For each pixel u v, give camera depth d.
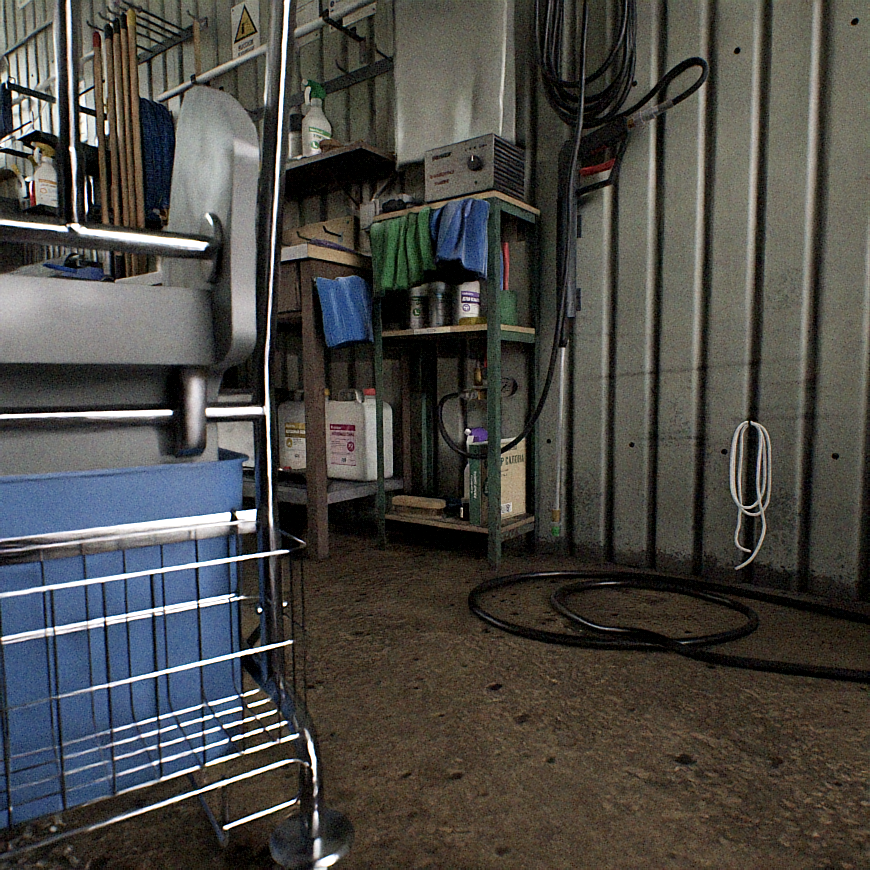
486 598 1.464
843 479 1.413
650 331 1.640
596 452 1.741
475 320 1.676
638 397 1.663
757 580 1.529
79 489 0.537
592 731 0.900
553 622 1.313
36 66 3.395
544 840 0.687
